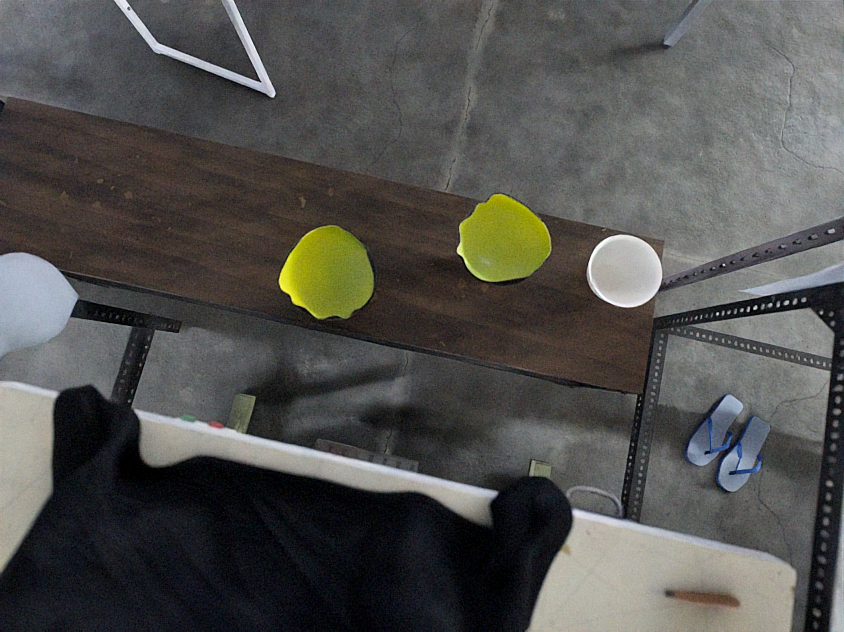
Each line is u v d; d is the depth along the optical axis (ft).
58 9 4.996
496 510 2.049
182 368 4.554
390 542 1.949
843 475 2.236
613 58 5.217
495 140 5.022
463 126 5.027
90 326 4.567
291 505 2.059
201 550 1.924
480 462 4.563
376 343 4.284
